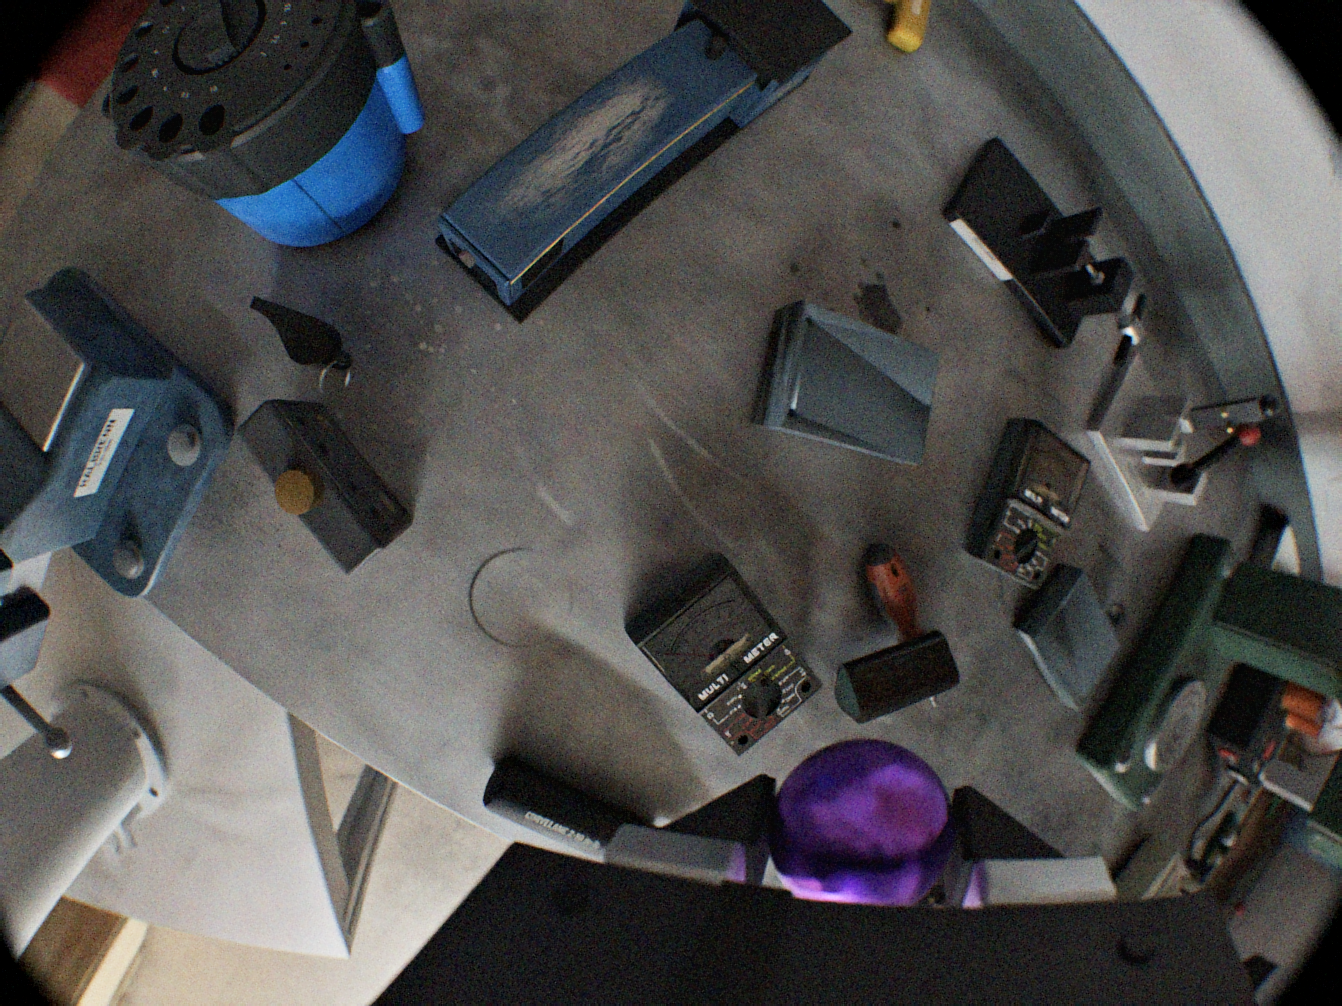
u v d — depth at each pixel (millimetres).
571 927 80
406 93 190
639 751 332
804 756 360
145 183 212
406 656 293
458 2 235
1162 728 388
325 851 397
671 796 343
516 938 77
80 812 233
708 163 283
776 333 295
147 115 118
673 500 311
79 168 194
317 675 283
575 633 312
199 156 127
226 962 1175
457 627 297
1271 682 455
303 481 197
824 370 282
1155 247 368
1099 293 303
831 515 334
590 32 255
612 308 287
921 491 346
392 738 298
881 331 288
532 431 289
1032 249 322
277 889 371
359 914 449
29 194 185
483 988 67
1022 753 415
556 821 293
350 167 192
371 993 1294
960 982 60
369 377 266
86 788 248
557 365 286
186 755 338
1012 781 419
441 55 240
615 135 220
